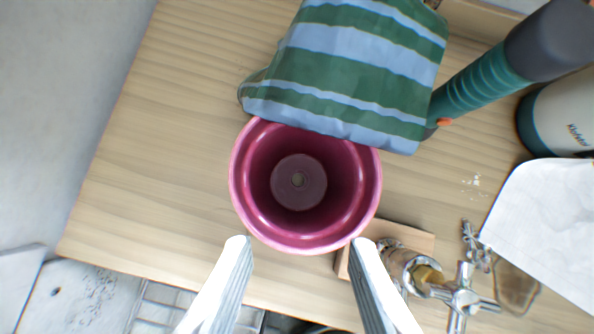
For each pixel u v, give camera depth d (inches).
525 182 12.64
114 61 12.16
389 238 10.41
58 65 9.63
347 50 5.71
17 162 9.15
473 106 8.00
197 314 2.92
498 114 13.13
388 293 3.23
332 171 10.82
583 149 10.75
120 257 10.91
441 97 8.79
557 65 5.37
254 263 11.25
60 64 9.70
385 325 2.80
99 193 11.23
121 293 17.69
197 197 11.49
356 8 5.36
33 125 9.34
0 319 9.52
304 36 5.97
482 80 7.00
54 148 10.38
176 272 10.97
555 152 11.81
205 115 12.06
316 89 6.03
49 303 11.80
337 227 8.07
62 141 10.64
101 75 11.65
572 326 11.81
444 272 11.76
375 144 6.16
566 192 12.72
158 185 11.45
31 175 9.76
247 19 12.93
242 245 4.29
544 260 12.13
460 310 5.83
